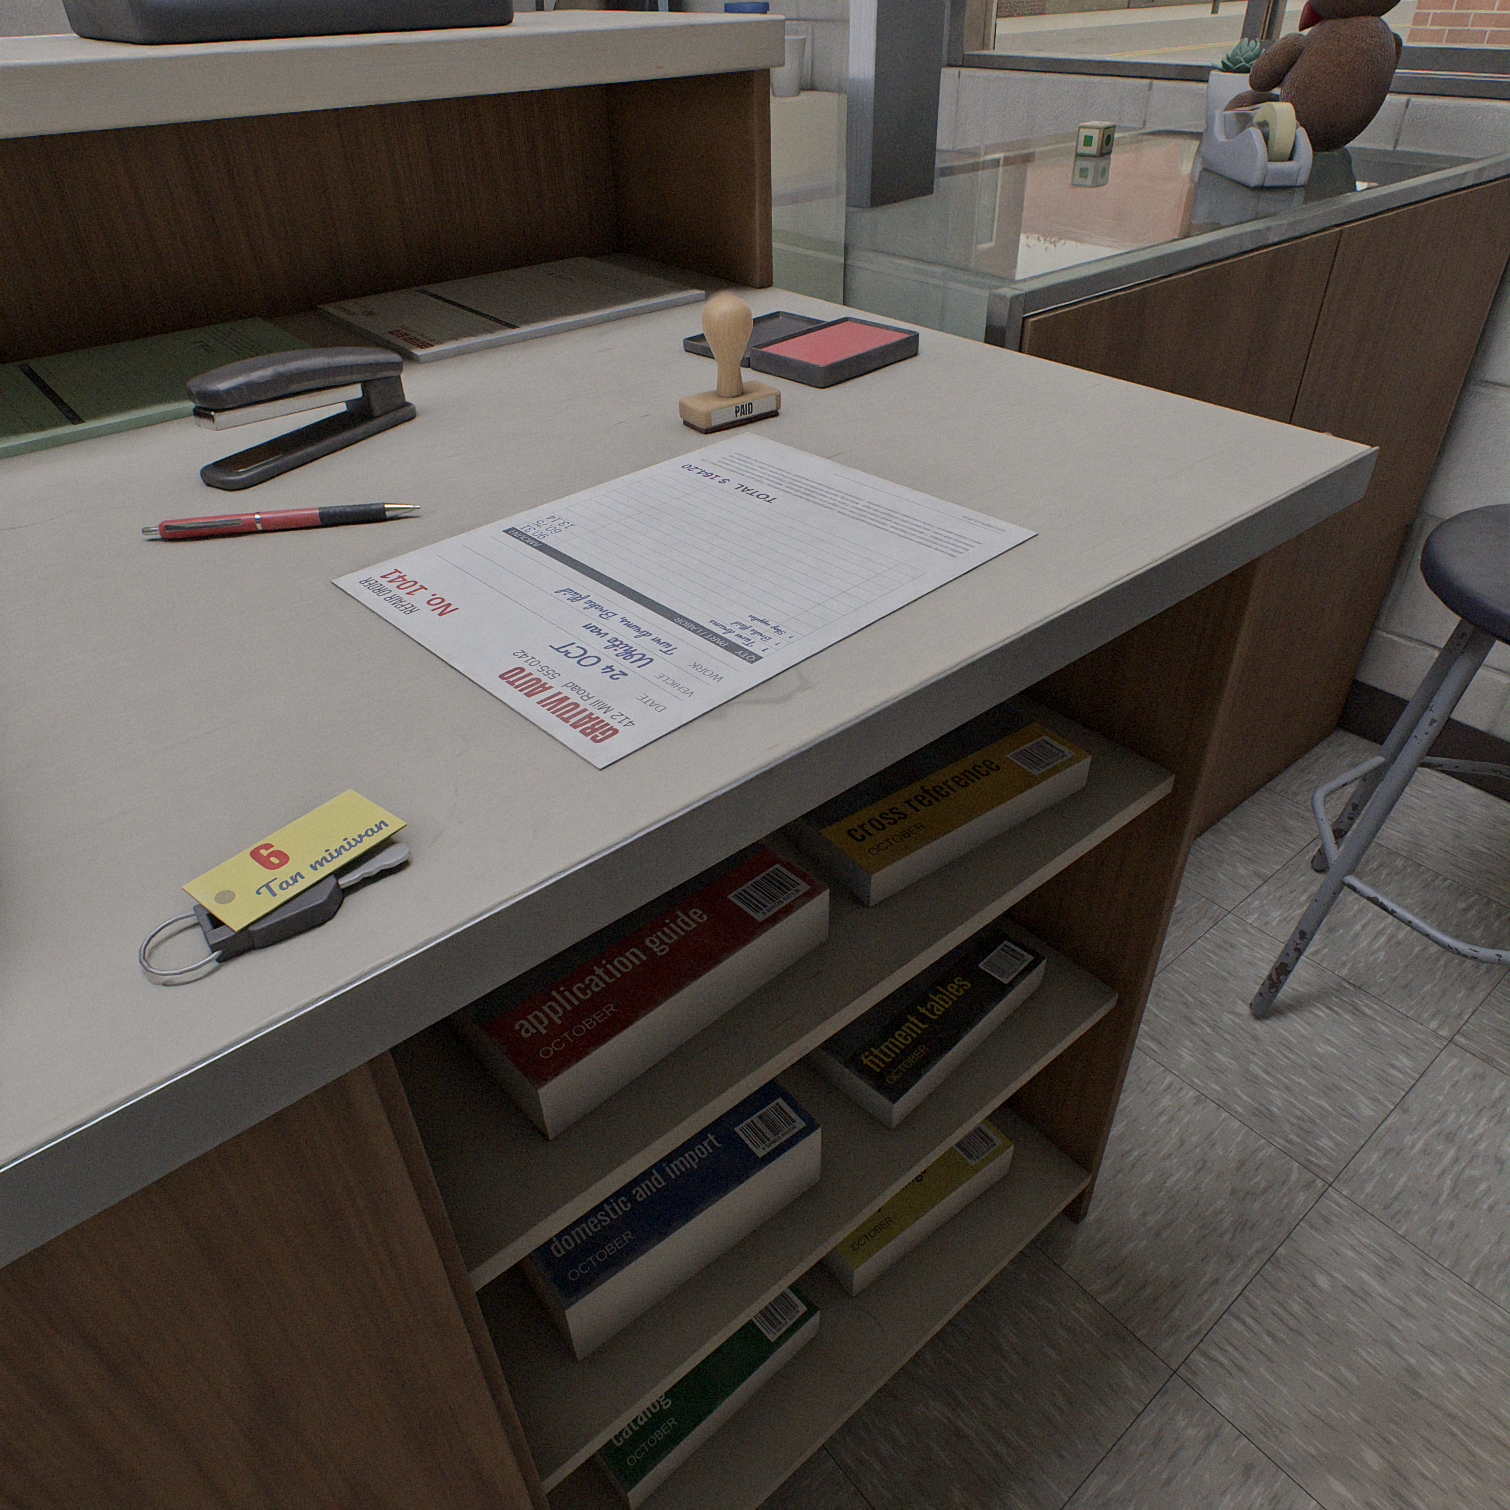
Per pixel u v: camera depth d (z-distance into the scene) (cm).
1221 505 57.5
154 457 66.5
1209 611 74.9
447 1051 62.9
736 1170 76.2
